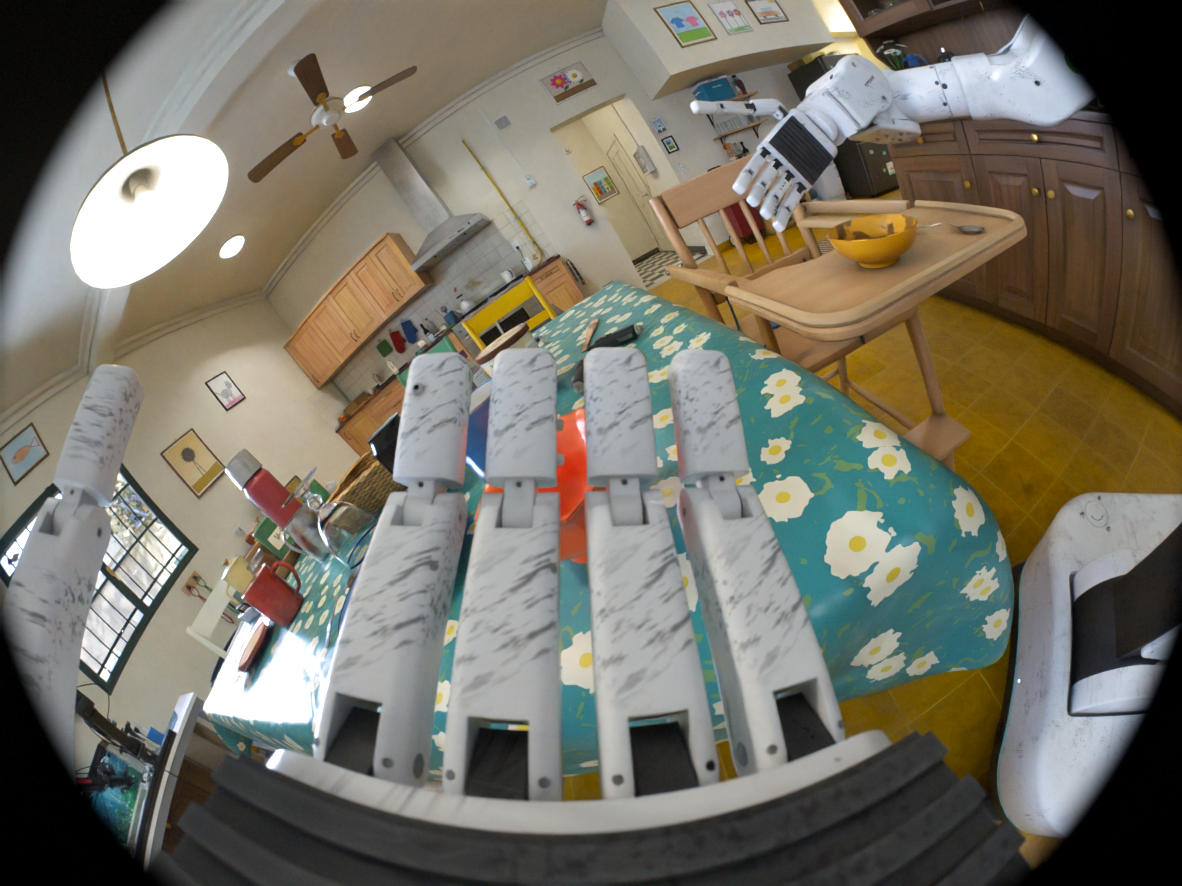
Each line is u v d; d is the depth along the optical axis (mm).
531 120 2652
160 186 233
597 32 2062
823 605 117
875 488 133
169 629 1053
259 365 2788
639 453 65
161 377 1570
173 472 1540
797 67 2081
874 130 229
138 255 275
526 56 2147
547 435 66
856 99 193
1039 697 120
